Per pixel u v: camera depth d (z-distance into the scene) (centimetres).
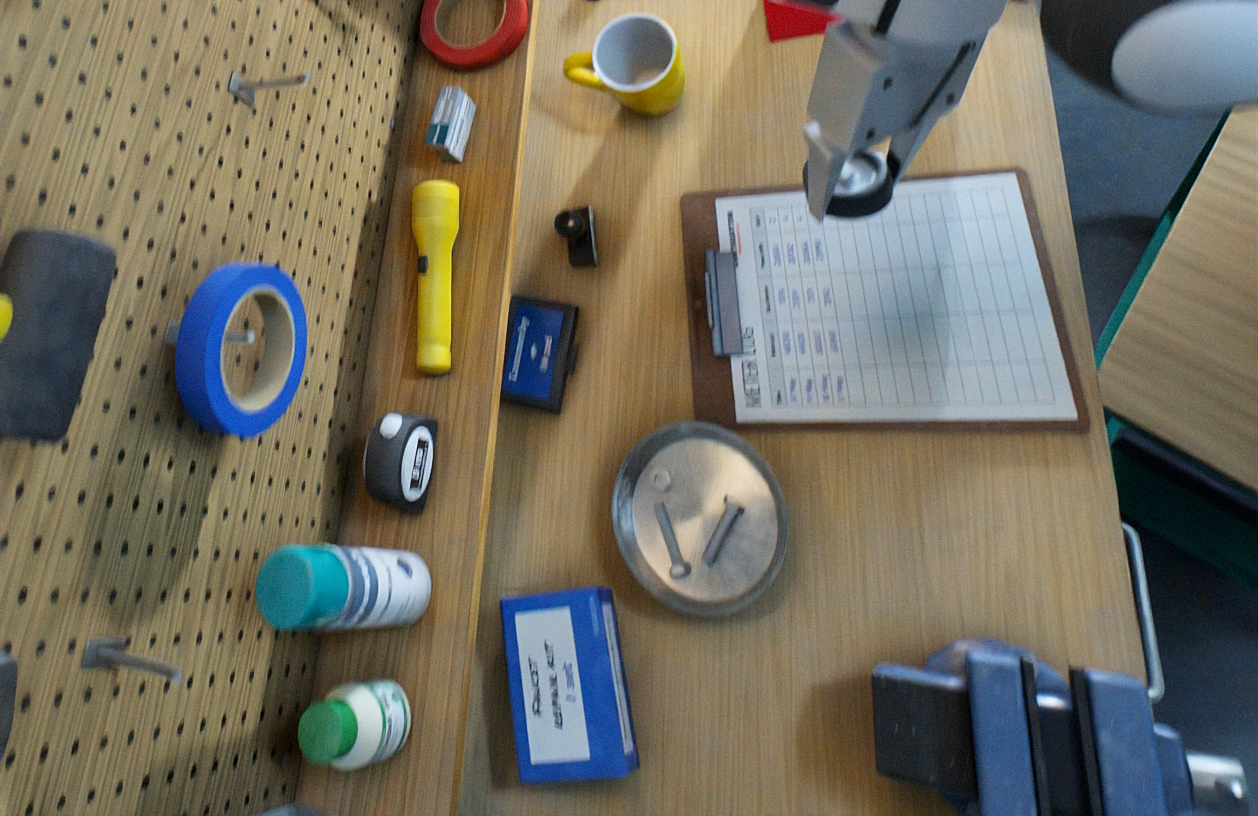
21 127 57.2
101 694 59.5
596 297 102.4
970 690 67.2
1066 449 81.5
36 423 48.2
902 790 75.4
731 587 84.9
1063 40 43.3
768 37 108.8
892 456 85.9
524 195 111.0
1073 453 81.2
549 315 101.7
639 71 111.7
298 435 80.4
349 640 80.1
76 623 58.2
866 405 88.1
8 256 51.8
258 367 76.1
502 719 87.8
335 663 79.7
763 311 95.2
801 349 92.3
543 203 109.7
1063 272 87.5
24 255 51.2
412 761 74.4
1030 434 82.9
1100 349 147.0
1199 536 131.8
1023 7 99.8
